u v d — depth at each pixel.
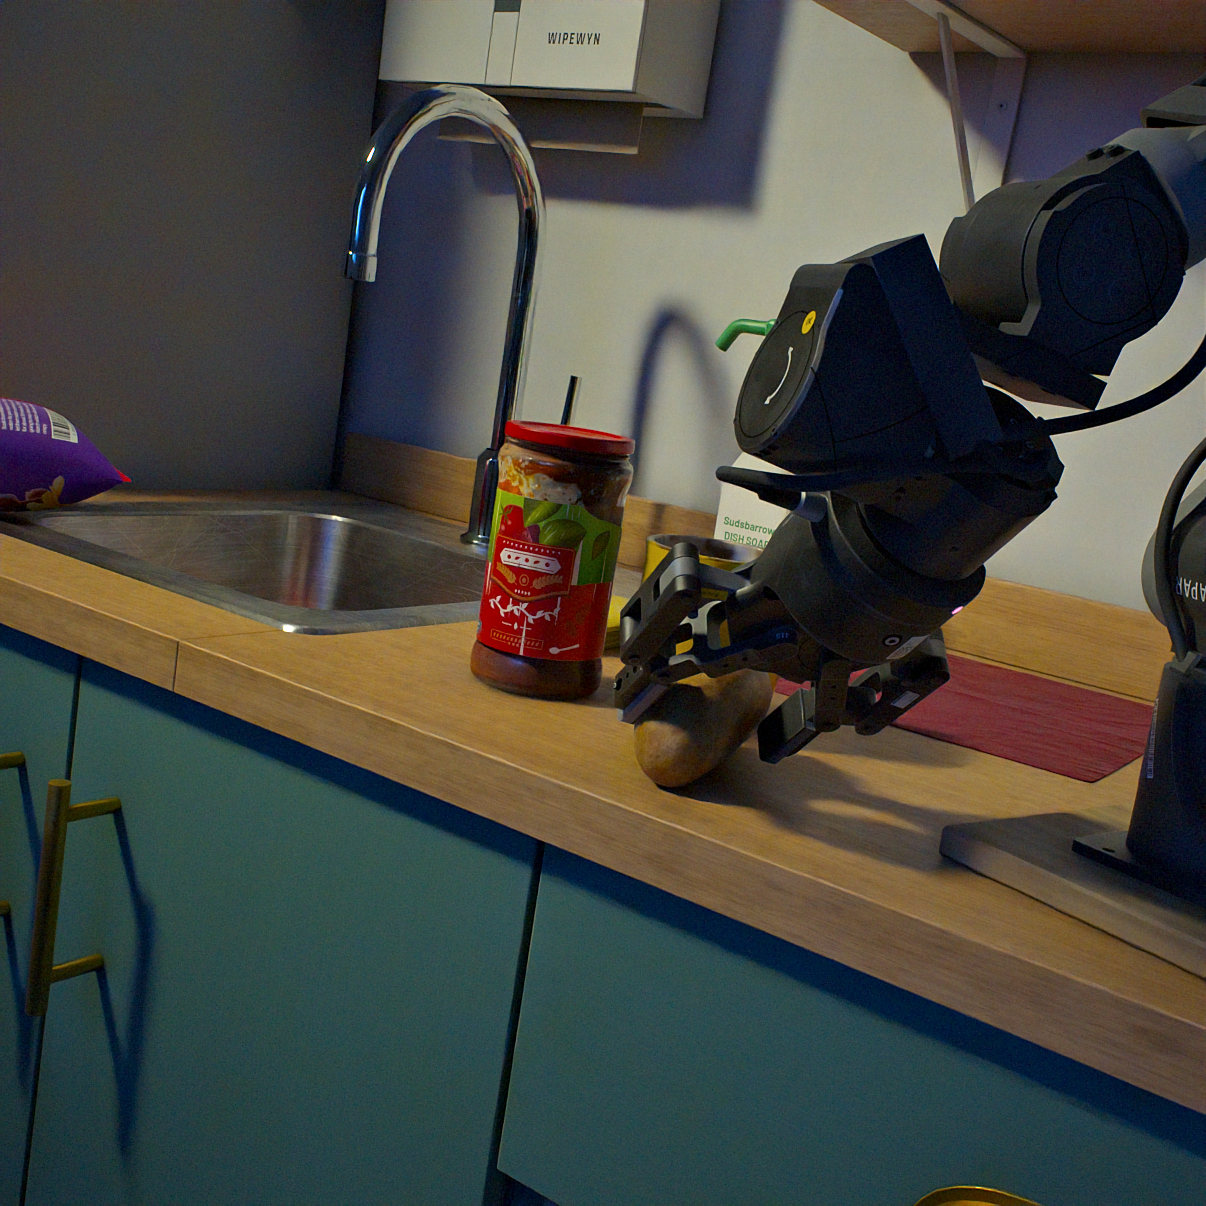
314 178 1.428
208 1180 0.833
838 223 1.202
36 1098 0.931
